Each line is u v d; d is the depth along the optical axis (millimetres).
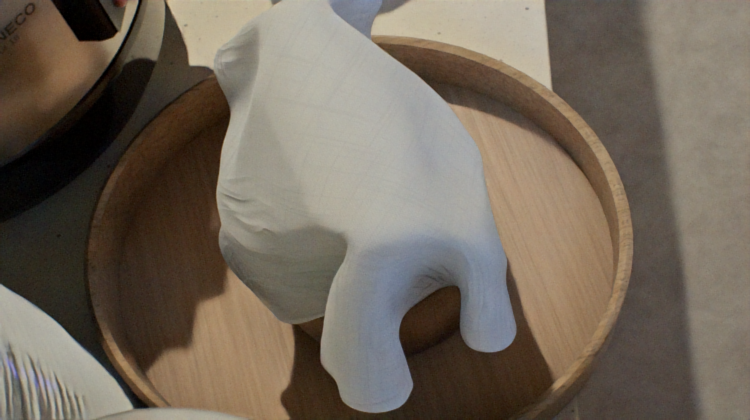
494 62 684
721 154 1667
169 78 764
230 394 648
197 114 712
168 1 794
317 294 538
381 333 471
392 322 478
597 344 597
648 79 1738
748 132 1680
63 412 496
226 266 686
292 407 641
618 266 618
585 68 1756
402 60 717
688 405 1499
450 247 464
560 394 588
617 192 637
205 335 666
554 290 660
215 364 657
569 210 683
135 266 691
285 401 643
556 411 622
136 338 669
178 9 790
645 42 1769
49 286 700
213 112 723
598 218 679
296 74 487
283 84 489
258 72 501
